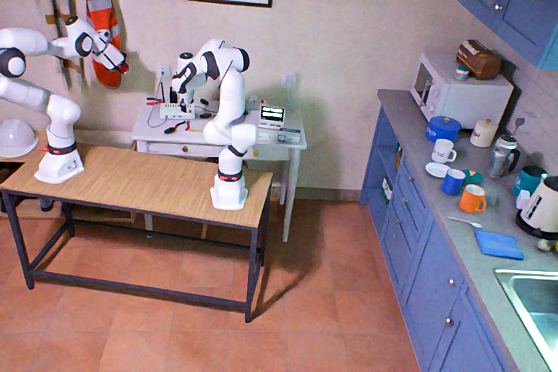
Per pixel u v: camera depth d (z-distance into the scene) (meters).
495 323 1.703
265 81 3.160
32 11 2.873
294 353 2.605
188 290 2.882
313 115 3.314
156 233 3.052
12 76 2.073
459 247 1.999
